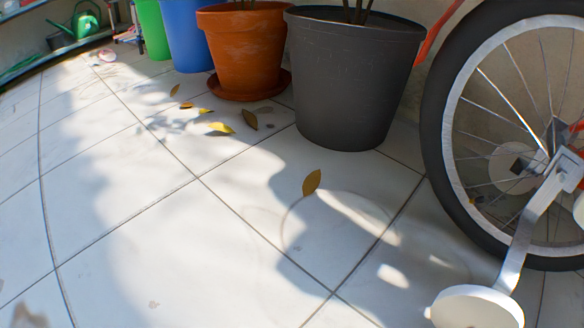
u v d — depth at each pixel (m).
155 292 0.295
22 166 0.471
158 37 0.905
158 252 0.340
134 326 0.256
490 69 0.425
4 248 0.295
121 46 1.309
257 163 0.490
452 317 0.222
